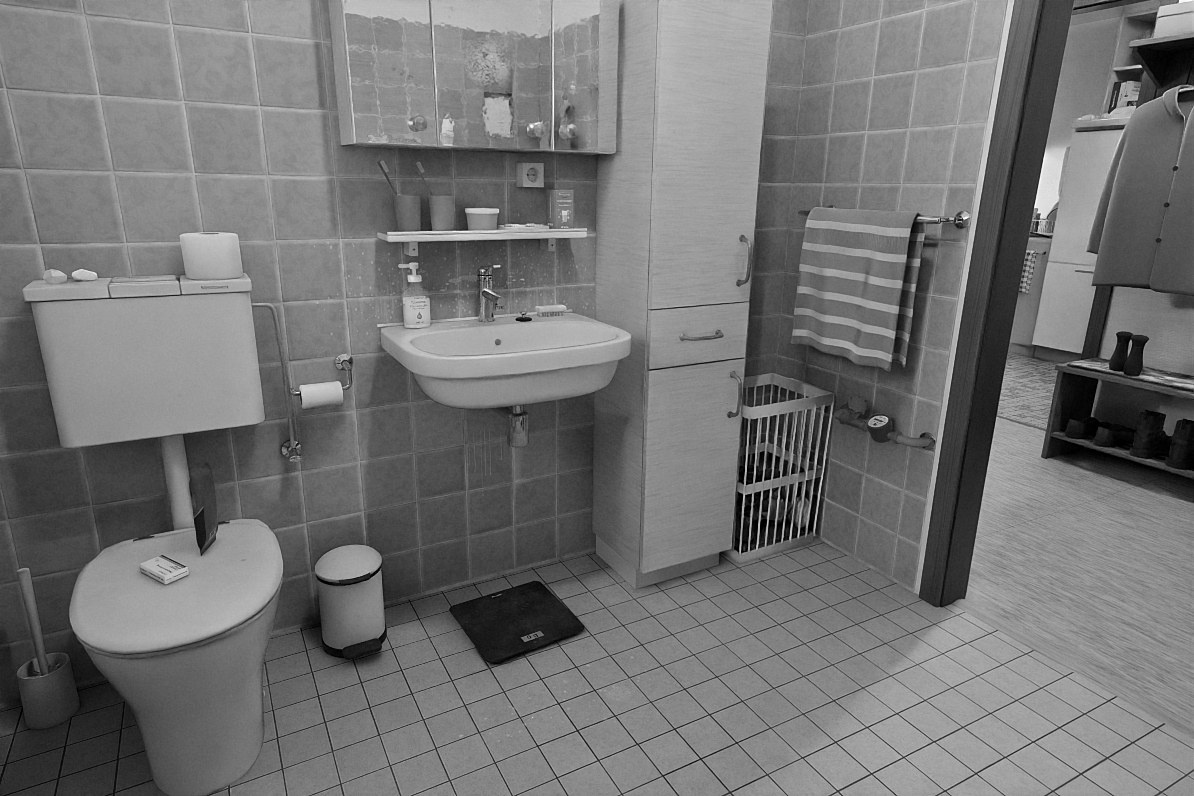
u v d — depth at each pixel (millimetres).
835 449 2511
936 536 2190
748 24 1922
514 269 2121
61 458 1704
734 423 2254
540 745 1663
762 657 1979
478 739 1679
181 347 1642
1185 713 1816
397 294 1976
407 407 2069
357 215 1877
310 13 1720
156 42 1597
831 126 2358
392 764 1608
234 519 1920
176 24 1607
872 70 2200
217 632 1323
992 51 1882
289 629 2069
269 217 1782
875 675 1917
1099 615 2209
